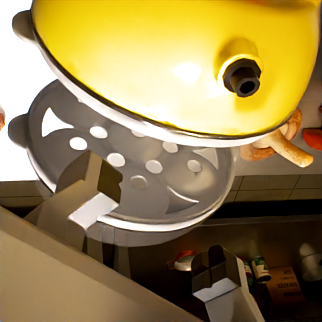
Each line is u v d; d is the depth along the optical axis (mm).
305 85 201
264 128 194
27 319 69
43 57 194
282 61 172
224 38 157
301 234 1893
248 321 148
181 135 182
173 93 165
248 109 176
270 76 172
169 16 153
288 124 389
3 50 311
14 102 347
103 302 84
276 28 165
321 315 2216
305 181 1962
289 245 1951
